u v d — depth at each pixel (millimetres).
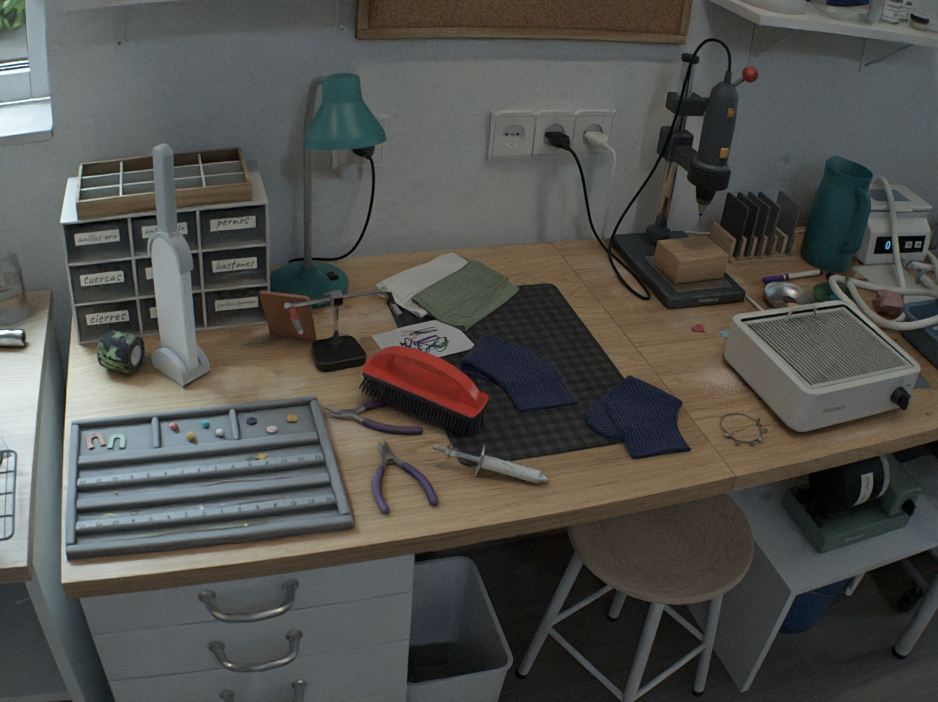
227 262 1225
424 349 1275
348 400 1169
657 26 1433
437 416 1125
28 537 907
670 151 1460
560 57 1428
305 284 1358
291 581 993
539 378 1228
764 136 1642
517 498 1045
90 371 1165
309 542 957
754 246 1590
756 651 1643
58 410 1299
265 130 1343
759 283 1535
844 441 1179
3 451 983
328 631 1067
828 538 1576
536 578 1942
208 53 1246
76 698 1068
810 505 1621
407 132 1421
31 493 967
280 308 1215
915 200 1661
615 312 1408
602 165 1569
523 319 1363
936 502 1986
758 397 1251
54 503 1142
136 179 1205
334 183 1430
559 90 1462
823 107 1647
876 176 1791
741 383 1276
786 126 1645
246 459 1050
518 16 1353
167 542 916
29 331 1228
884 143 1748
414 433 1121
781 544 1627
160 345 1231
